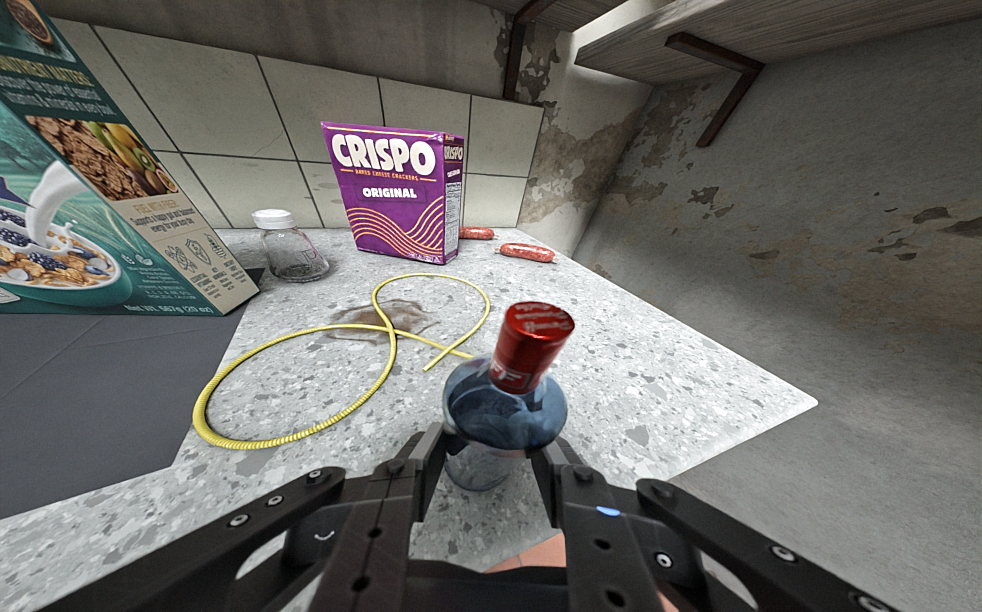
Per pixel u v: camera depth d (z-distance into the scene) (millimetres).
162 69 301
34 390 155
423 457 78
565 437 158
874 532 337
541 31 387
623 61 390
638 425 170
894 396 305
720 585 52
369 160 291
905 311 289
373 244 379
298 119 369
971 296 254
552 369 209
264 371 182
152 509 112
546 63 419
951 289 262
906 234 280
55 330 200
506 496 127
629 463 147
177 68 304
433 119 419
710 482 526
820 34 275
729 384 211
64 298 202
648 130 521
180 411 151
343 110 377
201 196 401
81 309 213
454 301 292
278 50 324
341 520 59
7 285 189
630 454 152
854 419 336
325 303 266
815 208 336
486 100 421
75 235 163
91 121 142
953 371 269
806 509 395
